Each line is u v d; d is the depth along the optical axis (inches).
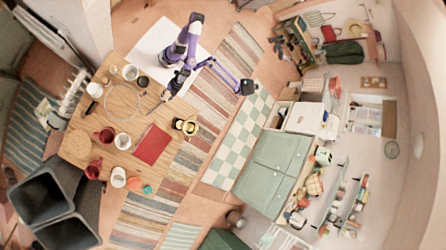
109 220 53.52
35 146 33.18
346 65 84.91
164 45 36.02
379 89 58.99
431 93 12.45
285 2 97.68
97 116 26.25
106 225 52.64
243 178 86.14
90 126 25.63
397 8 20.45
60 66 36.34
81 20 10.81
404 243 11.17
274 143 83.34
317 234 54.13
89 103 24.92
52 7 8.59
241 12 75.93
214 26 68.75
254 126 91.39
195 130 30.29
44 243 14.89
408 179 27.96
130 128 30.47
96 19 12.47
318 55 93.72
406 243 10.14
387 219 32.08
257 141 94.65
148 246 64.54
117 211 55.64
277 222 59.69
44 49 29.73
